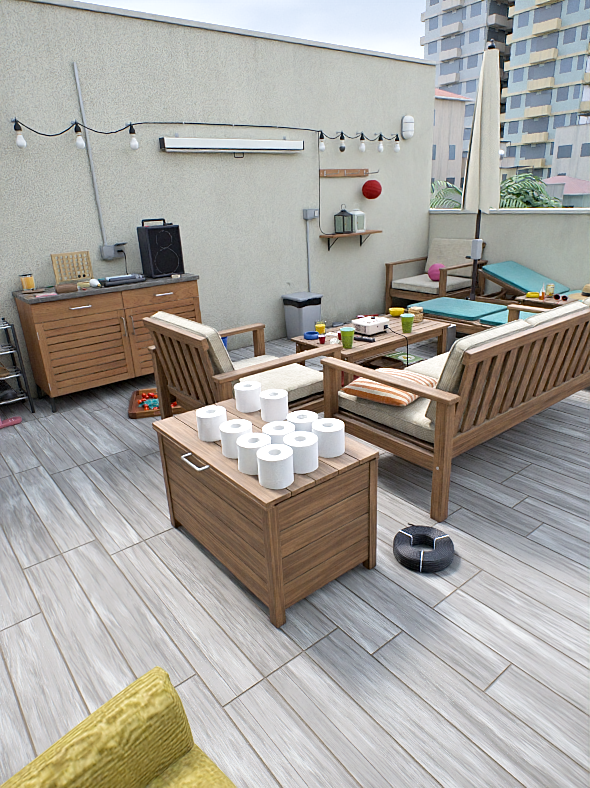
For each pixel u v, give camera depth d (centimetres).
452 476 263.1
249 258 481.5
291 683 156.2
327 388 264.0
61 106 358.0
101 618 183.8
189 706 150.6
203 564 208.5
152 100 393.6
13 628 181.2
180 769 112.5
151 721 111.3
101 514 244.9
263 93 448.1
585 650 162.6
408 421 235.5
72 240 384.1
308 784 129.4
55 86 352.9
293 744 138.9
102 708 111.5
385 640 169.5
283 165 478.5
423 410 240.9
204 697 153.1
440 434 213.6
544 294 443.7
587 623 172.4
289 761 134.8
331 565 186.3
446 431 211.3
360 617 179.1
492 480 258.0
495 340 213.5
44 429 340.1
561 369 268.6
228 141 430.6
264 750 137.7
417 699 149.5
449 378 212.4
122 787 105.4
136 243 413.7
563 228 505.4
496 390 232.1
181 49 397.2
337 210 531.2
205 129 424.7
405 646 166.9
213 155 434.5
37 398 395.1
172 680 158.9
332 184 518.8
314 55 469.2
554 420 319.2
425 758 134.0
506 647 164.9
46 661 167.6
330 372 259.4
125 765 106.0
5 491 268.5
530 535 216.5
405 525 226.7
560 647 164.0
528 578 193.1
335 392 265.2
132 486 267.6
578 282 507.5
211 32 407.8
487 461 275.8
